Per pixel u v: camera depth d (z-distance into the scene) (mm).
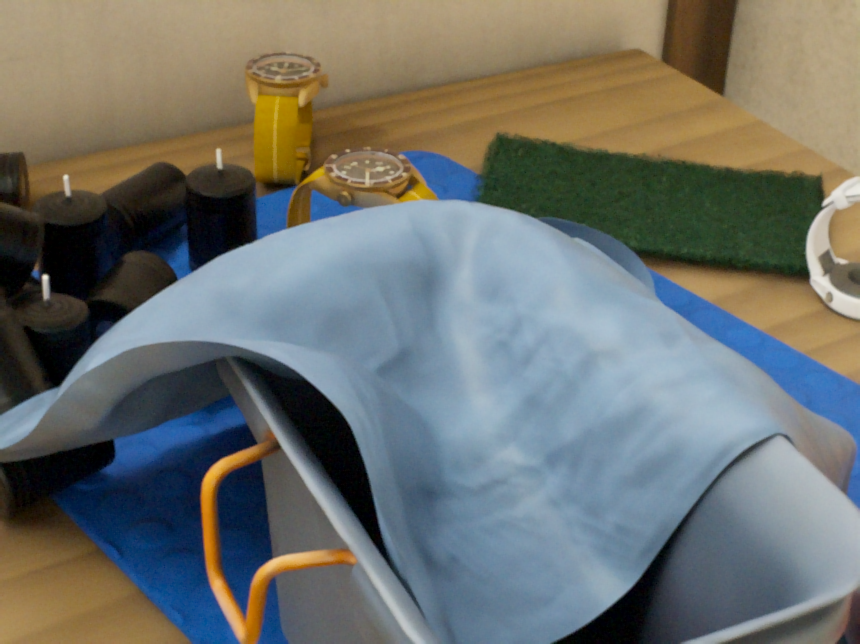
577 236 742
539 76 1040
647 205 871
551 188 878
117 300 701
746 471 450
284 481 511
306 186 790
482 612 472
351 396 439
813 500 431
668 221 858
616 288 509
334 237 532
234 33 945
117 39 909
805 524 429
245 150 929
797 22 1071
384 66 1011
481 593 477
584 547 494
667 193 889
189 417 689
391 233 536
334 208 860
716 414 459
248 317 495
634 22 1098
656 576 489
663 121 986
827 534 423
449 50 1030
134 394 515
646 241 834
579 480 493
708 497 460
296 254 523
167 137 956
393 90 1023
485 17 1032
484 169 894
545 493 504
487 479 510
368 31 992
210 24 935
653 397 471
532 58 1068
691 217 862
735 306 796
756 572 442
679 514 468
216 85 956
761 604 442
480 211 539
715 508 457
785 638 396
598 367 486
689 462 460
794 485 437
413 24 1007
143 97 935
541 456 505
